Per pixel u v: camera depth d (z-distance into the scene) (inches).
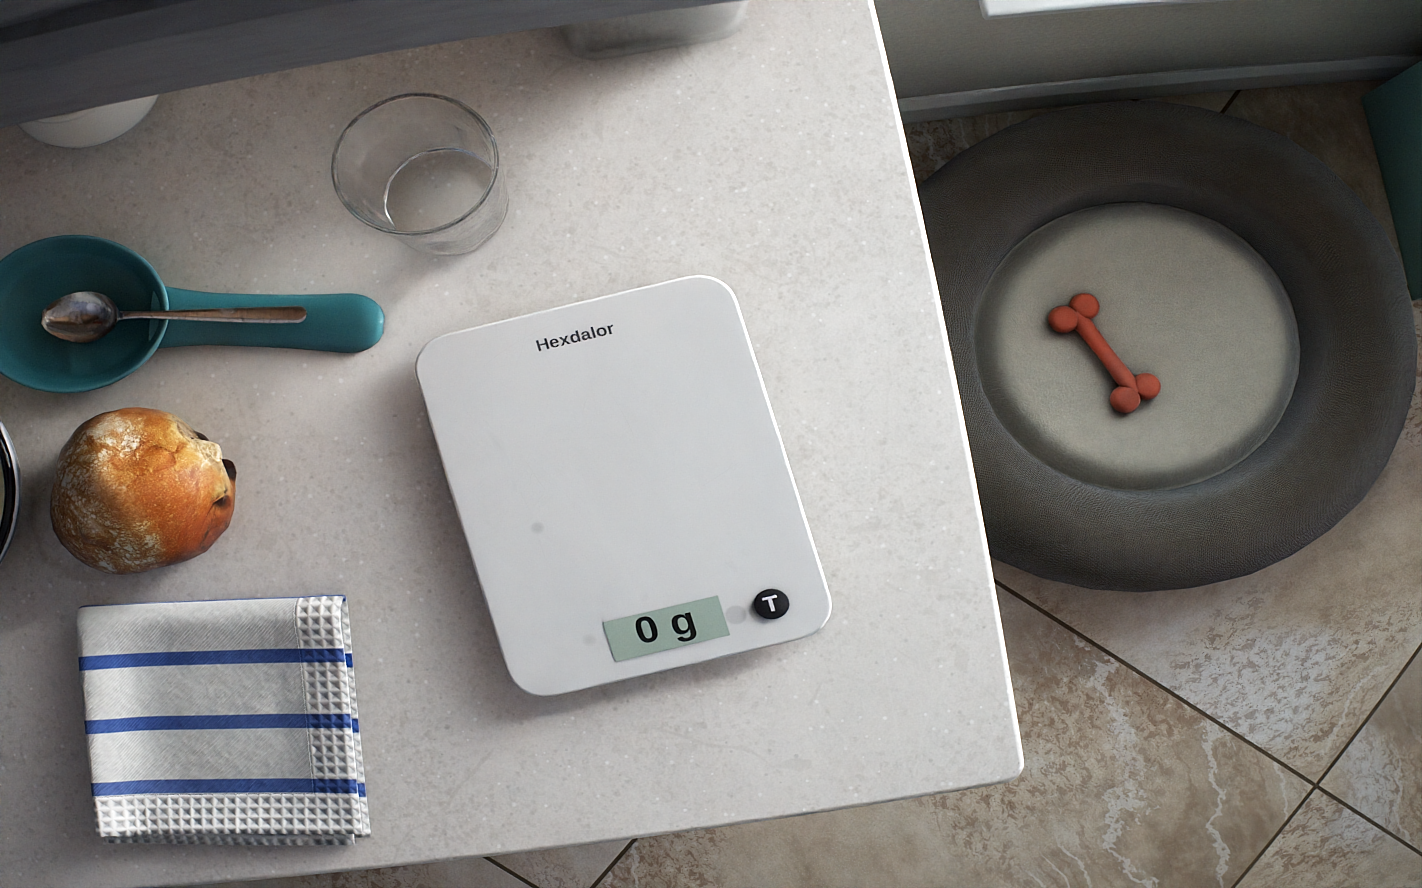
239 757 32.69
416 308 33.39
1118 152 63.50
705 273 33.39
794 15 33.61
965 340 63.62
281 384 33.34
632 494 32.51
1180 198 65.85
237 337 33.04
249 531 33.22
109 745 32.27
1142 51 62.48
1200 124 63.36
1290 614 68.85
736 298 33.37
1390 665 68.73
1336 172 69.64
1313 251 63.70
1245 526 62.13
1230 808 68.51
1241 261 66.19
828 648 33.07
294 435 33.29
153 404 33.33
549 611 32.42
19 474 31.70
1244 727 68.66
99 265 33.21
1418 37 63.27
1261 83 68.81
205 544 32.28
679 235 33.42
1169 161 63.58
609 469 32.53
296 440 33.29
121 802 32.29
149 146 33.56
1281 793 68.53
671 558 32.45
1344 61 66.63
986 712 33.01
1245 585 68.92
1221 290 66.25
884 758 32.98
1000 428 64.03
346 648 32.99
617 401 32.58
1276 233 64.47
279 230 33.47
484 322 33.37
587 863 68.56
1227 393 66.08
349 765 32.40
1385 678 68.71
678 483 32.51
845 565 33.14
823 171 33.47
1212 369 66.23
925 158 69.72
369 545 33.20
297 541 33.20
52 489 31.75
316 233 33.46
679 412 32.57
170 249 33.46
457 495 32.52
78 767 33.03
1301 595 68.88
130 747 32.51
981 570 33.12
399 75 33.59
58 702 33.08
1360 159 69.67
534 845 32.93
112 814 32.09
